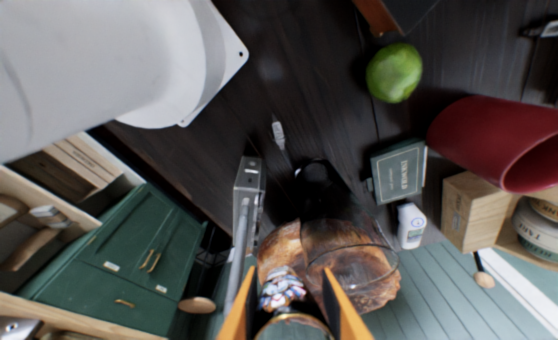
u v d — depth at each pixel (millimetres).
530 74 198
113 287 913
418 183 269
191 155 260
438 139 221
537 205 234
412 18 131
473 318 865
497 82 203
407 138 244
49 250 1027
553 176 172
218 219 346
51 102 57
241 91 208
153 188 1354
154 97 121
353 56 188
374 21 156
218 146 251
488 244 308
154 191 1351
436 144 226
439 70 195
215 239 1951
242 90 207
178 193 1540
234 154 259
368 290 278
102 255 926
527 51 185
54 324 756
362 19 170
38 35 50
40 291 718
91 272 864
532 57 189
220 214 337
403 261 1169
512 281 884
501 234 313
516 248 292
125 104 94
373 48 184
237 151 256
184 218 1507
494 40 180
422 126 234
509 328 797
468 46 183
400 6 127
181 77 131
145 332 948
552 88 207
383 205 323
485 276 293
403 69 155
